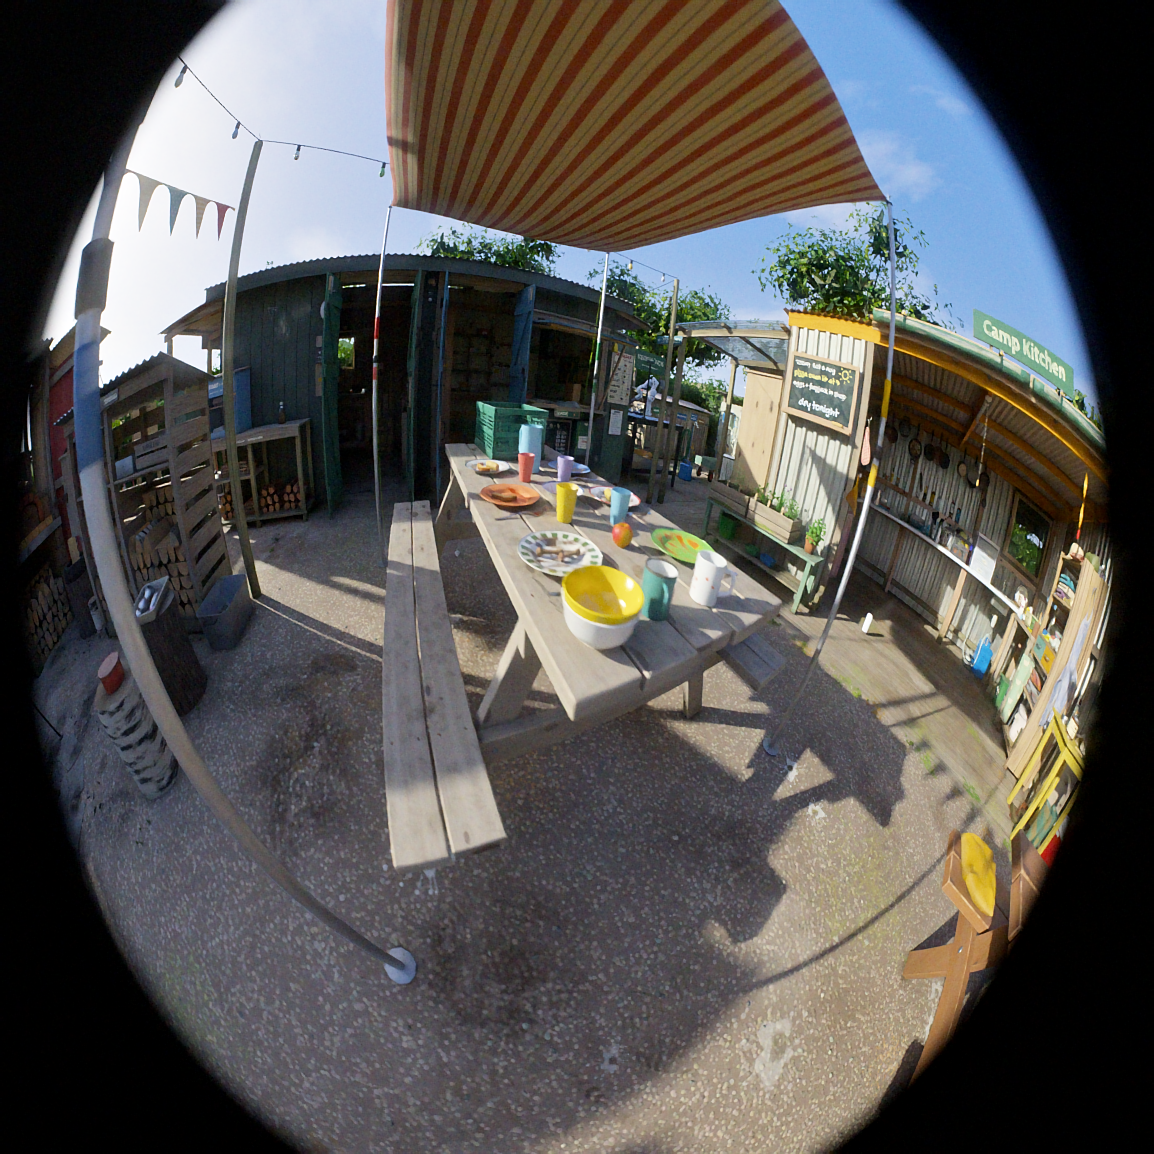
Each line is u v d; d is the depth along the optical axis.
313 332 2.226
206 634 0.962
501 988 0.477
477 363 5.415
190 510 0.911
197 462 0.959
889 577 2.899
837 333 1.834
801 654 1.820
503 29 0.271
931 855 0.422
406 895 0.630
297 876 0.514
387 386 4.787
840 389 1.898
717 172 0.653
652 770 1.144
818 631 2.076
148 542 0.687
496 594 2.048
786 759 1.144
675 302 3.347
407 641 0.922
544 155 0.718
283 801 0.682
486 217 1.235
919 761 0.883
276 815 0.628
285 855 0.543
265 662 1.126
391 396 4.844
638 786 1.082
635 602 0.568
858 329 1.632
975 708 0.974
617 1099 0.215
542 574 0.744
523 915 0.667
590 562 0.786
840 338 1.816
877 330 1.418
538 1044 0.355
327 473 2.456
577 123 0.569
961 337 0.701
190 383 0.862
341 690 1.182
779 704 1.444
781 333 2.380
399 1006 0.353
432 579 1.231
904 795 0.766
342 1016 0.253
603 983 0.511
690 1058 0.285
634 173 0.754
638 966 0.548
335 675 1.237
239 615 1.183
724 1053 0.268
